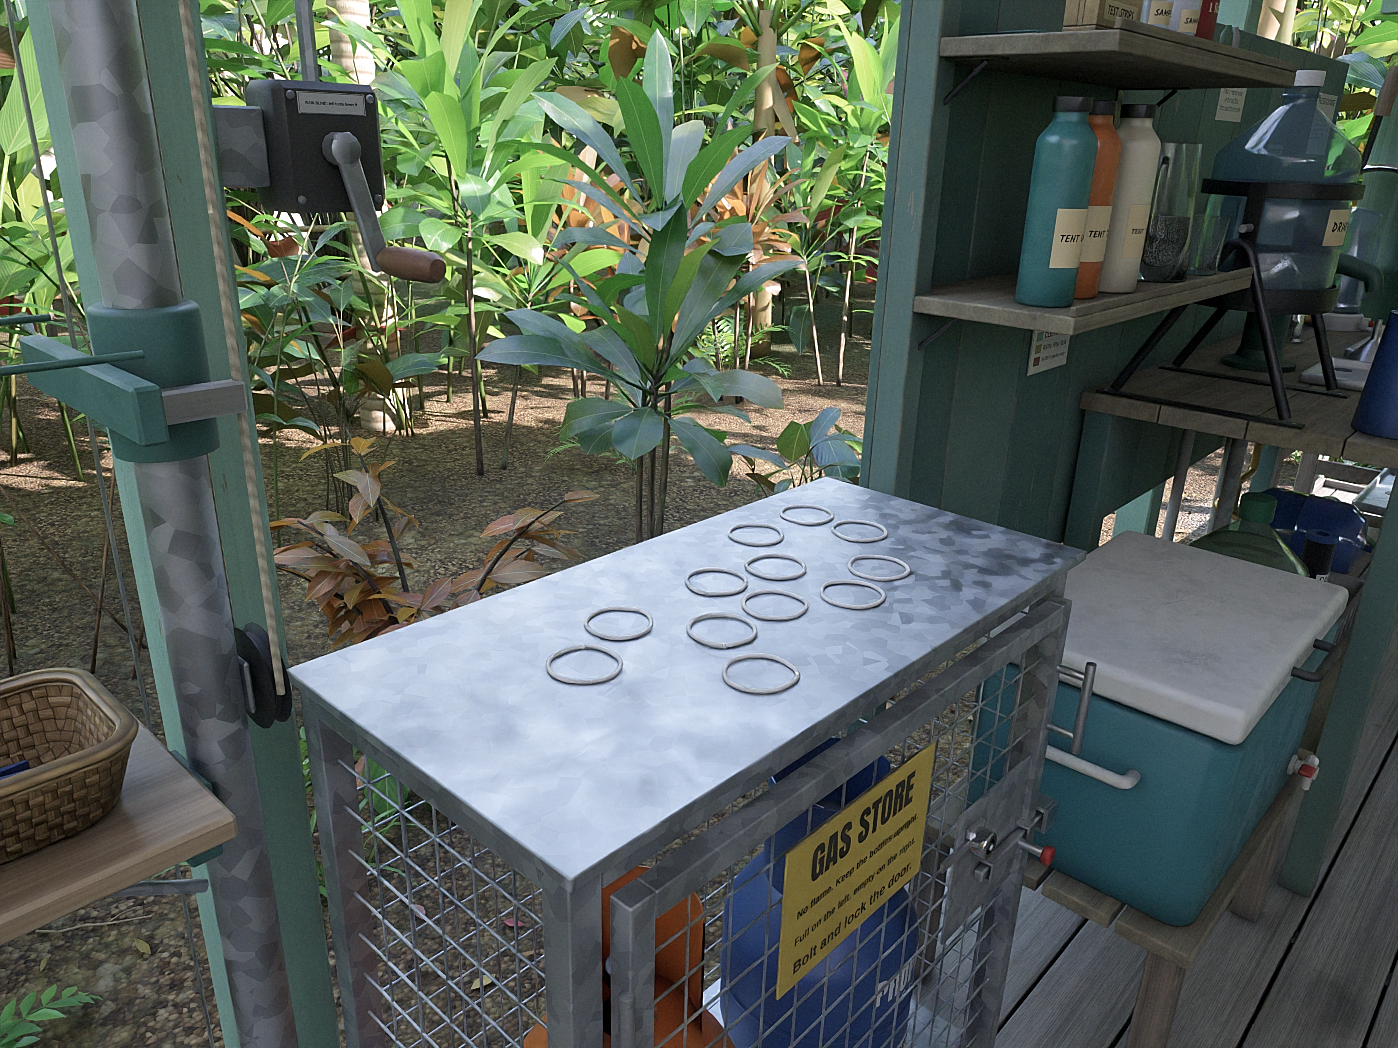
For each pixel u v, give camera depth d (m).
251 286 3.503
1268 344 1.732
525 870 0.701
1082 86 1.631
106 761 0.585
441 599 2.431
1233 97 2.157
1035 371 1.775
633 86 2.820
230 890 0.730
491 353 2.855
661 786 0.739
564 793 0.728
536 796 0.723
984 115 1.433
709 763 0.768
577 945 0.691
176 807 0.628
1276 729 1.441
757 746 0.791
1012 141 1.511
